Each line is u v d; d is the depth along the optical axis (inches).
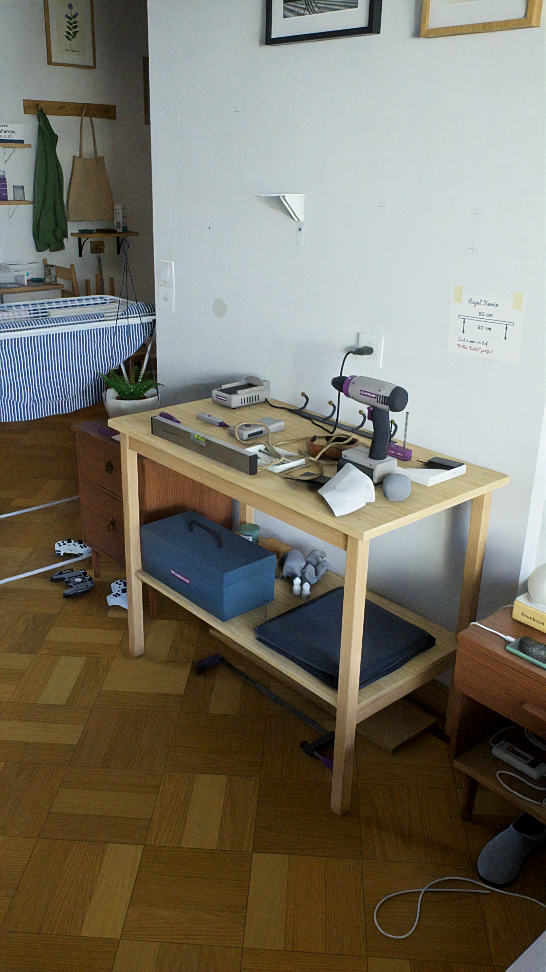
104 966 65.11
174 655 105.66
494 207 76.79
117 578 124.40
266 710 95.61
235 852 76.05
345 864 75.04
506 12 70.88
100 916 69.36
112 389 117.11
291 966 65.47
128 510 97.90
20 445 179.34
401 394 73.27
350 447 83.07
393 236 86.20
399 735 90.89
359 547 70.06
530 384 78.15
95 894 71.40
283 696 98.16
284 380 103.87
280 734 91.70
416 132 81.26
